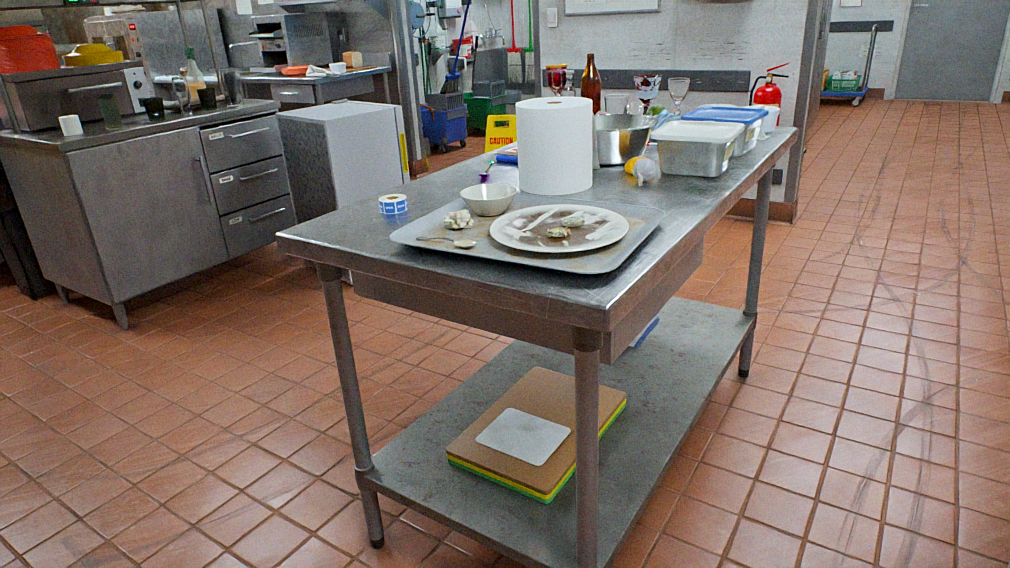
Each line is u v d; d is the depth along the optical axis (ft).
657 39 12.419
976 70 22.615
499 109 21.925
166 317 10.042
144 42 17.735
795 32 11.046
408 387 7.794
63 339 9.551
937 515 5.446
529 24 23.826
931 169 15.167
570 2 13.100
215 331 9.492
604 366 6.427
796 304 9.200
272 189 11.256
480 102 21.464
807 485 5.872
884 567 5.001
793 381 7.425
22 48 9.049
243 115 10.529
